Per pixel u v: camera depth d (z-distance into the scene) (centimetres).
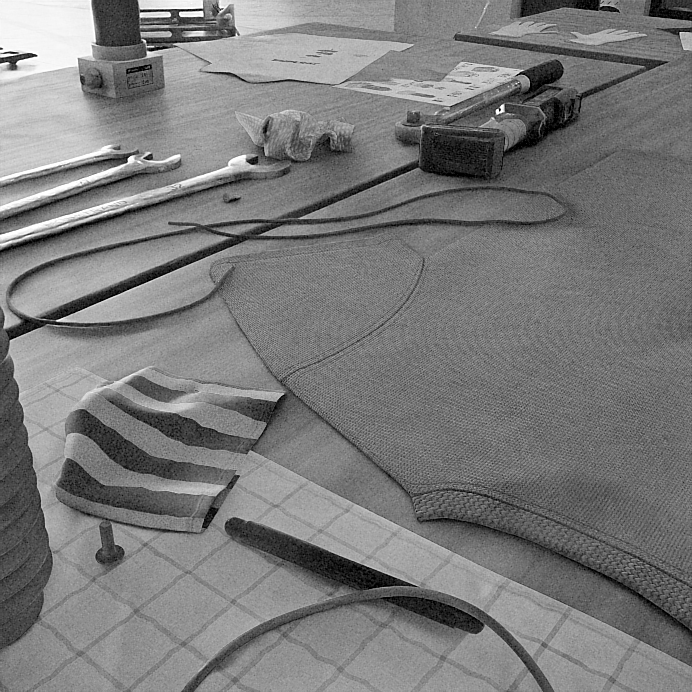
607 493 47.5
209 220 84.6
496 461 50.0
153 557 43.4
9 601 37.1
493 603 40.9
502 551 44.1
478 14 356.6
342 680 36.9
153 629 39.3
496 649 38.5
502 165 101.2
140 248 78.3
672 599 40.8
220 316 66.7
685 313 67.0
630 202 89.1
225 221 84.4
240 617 40.0
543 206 87.6
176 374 59.1
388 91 133.4
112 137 109.7
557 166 101.0
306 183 94.7
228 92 132.0
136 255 76.9
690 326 65.1
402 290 70.0
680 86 139.1
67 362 60.3
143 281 73.9
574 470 49.1
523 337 63.3
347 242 78.5
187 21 252.0
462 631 39.4
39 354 61.3
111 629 39.3
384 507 47.1
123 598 40.9
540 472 48.9
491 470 49.2
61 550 43.7
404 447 51.0
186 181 92.1
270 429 53.4
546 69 134.7
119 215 85.5
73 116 118.6
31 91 131.3
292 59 151.9
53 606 40.4
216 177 93.4
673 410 54.9
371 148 106.6
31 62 573.4
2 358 33.4
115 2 124.5
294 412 55.1
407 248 77.5
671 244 79.2
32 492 36.9
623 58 188.6
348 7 809.6
